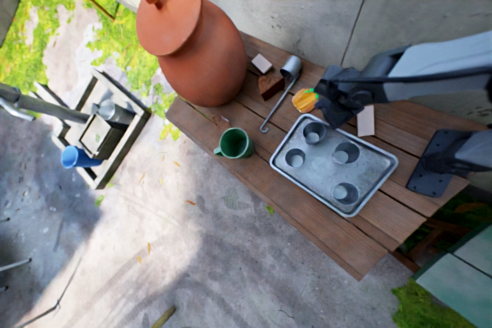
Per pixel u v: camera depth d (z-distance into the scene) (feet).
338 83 1.174
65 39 8.822
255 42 2.427
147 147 6.438
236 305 4.652
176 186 5.780
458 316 3.309
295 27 2.218
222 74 1.755
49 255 7.592
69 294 6.912
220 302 4.818
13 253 8.333
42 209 8.150
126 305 5.956
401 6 1.431
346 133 1.839
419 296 3.460
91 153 6.402
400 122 1.751
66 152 6.574
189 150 5.743
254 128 2.299
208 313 4.910
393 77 0.856
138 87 6.924
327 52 2.233
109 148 6.528
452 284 2.301
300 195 2.007
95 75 7.340
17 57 9.991
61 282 7.144
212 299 4.911
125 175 6.687
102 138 6.173
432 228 3.458
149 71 6.789
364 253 1.742
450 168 1.349
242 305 4.595
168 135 6.137
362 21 1.666
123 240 6.353
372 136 1.850
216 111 2.542
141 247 6.027
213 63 1.658
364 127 1.804
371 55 1.893
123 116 6.267
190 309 5.119
